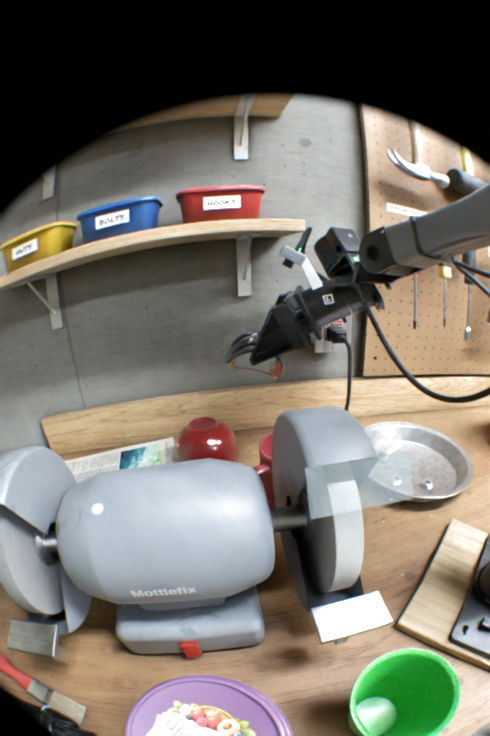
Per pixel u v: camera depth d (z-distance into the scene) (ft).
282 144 1.219
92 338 1.693
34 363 1.657
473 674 0.757
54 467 0.905
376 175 1.334
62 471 0.963
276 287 1.774
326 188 1.437
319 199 1.479
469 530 1.299
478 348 2.157
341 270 1.354
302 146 1.239
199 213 1.150
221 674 0.877
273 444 1.107
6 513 0.638
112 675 0.819
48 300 1.454
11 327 1.470
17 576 0.618
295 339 1.374
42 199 1.061
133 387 1.936
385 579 1.188
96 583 0.687
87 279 1.481
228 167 1.276
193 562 0.712
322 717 0.732
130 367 1.860
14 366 1.617
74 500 0.736
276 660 0.926
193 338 1.853
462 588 1.046
